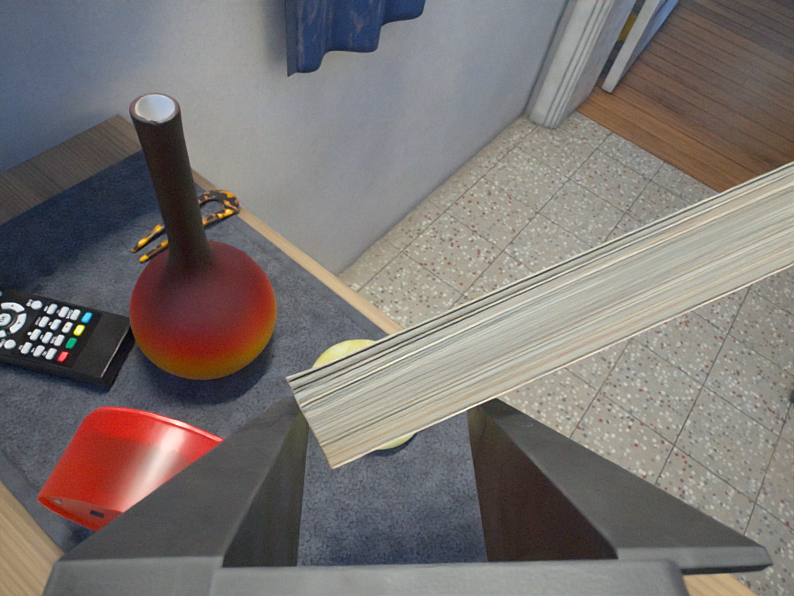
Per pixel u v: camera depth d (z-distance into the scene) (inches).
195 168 30.18
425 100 48.33
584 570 2.41
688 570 2.64
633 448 50.06
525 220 64.03
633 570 2.42
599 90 80.84
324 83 35.05
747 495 49.11
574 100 73.35
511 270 59.59
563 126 74.87
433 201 63.63
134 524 2.91
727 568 2.65
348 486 15.21
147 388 15.93
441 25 42.73
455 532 14.94
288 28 26.62
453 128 57.67
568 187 68.24
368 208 52.24
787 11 104.65
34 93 20.74
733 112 82.72
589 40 63.83
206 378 15.03
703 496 48.45
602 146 73.66
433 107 50.55
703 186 72.05
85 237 18.52
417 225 61.25
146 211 19.47
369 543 14.48
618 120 77.41
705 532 2.86
